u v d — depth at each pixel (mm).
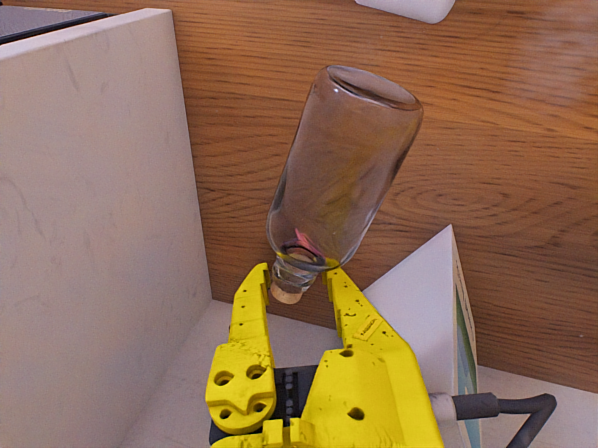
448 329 223
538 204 273
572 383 355
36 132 188
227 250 386
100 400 276
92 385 265
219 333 400
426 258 299
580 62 220
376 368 124
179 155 315
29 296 202
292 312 410
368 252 339
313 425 106
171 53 279
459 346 234
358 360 123
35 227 198
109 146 238
